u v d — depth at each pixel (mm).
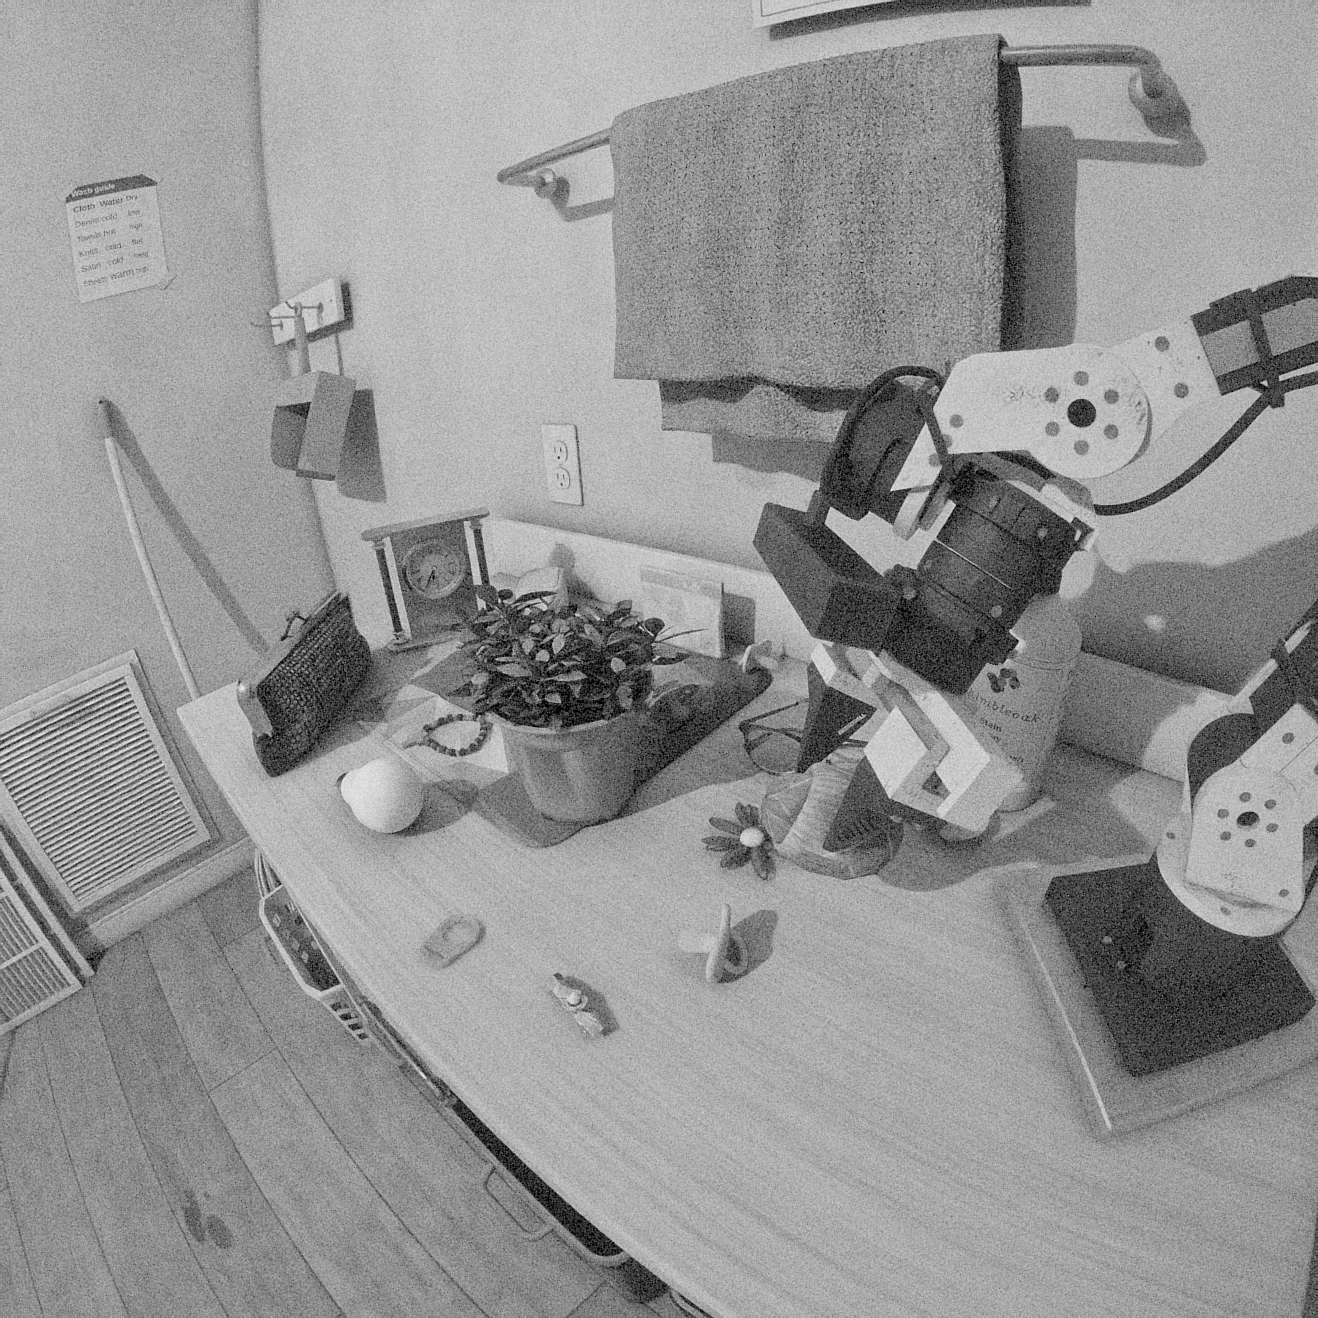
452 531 774
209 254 1155
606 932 400
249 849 1650
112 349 1069
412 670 746
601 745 447
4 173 716
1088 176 356
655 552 791
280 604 1580
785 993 349
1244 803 225
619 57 552
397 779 472
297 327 1088
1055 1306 166
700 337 531
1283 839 216
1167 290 359
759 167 429
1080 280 402
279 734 565
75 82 731
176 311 1149
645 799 519
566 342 792
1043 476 271
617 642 424
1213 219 308
